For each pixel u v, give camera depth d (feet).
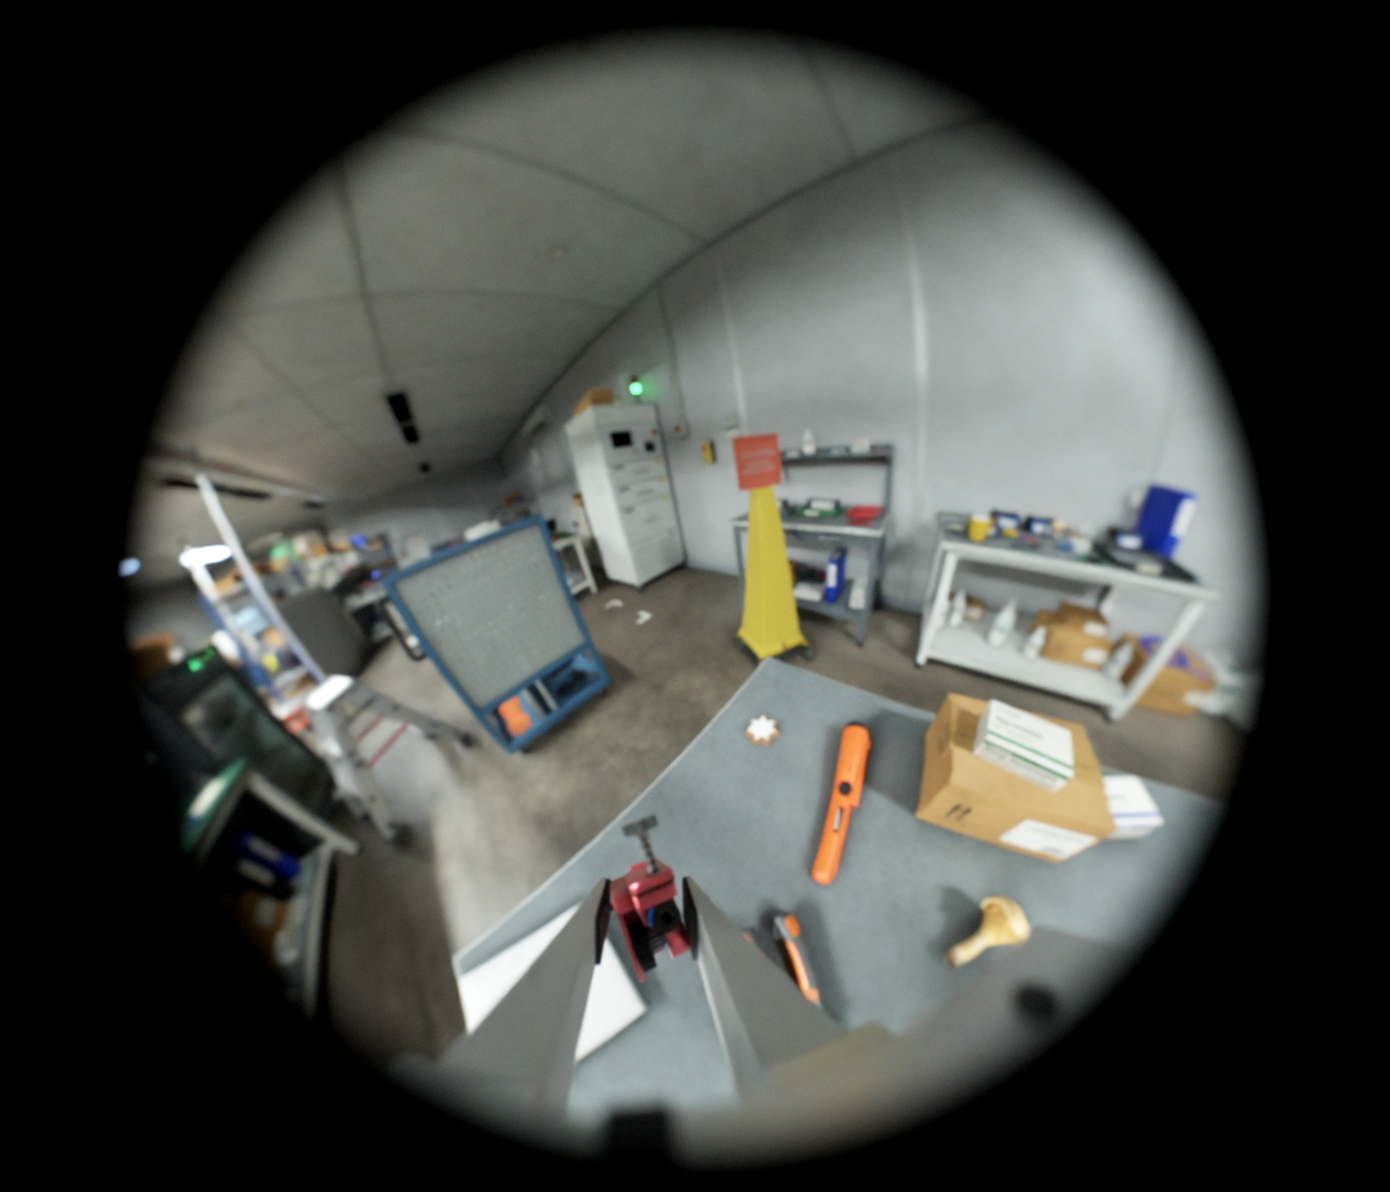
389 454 10.708
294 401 3.387
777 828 0.972
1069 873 0.391
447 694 5.933
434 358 5.550
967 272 2.165
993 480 3.549
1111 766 1.579
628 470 7.988
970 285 2.257
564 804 3.326
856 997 0.392
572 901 0.776
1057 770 0.470
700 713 4.589
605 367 8.683
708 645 6.273
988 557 2.884
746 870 0.844
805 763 1.215
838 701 1.499
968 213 1.586
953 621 4.275
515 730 4.170
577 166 1.873
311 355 2.673
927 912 0.535
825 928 0.602
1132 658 2.062
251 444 3.280
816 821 0.958
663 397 7.781
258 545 4.686
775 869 0.826
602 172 2.087
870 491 5.340
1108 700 1.980
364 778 2.411
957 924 0.462
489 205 2.031
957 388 3.287
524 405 12.886
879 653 4.917
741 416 6.503
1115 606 2.509
